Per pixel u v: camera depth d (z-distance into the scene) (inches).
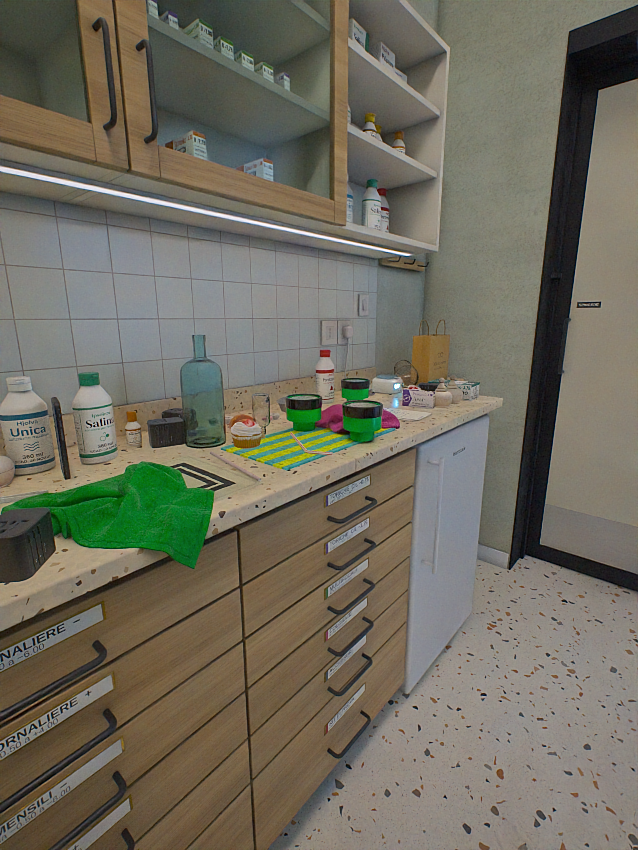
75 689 19.88
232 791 29.35
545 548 80.16
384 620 42.90
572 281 69.68
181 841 26.44
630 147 61.98
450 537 53.10
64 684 18.11
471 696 52.28
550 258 67.63
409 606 47.82
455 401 53.91
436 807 40.44
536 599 70.22
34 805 19.20
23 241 32.23
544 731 47.82
